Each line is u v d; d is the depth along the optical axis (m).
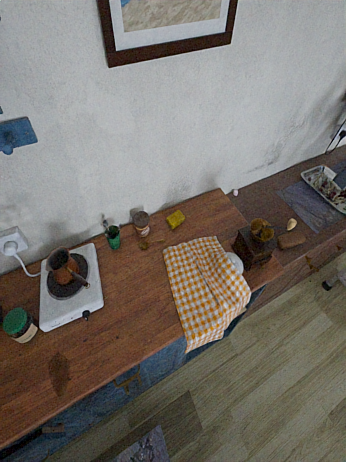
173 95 0.704
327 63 0.947
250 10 0.647
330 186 1.267
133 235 0.938
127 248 0.897
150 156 0.815
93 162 0.720
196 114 0.794
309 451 1.168
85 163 0.709
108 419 1.240
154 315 0.732
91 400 0.760
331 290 1.730
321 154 1.477
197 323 0.712
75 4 0.465
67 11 0.466
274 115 0.999
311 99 1.054
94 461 1.138
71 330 0.701
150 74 0.629
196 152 0.916
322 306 1.651
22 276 0.815
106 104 0.624
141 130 0.730
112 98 0.622
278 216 1.123
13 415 0.571
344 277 1.560
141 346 0.674
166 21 0.549
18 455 0.648
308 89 0.997
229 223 0.985
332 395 1.317
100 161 0.730
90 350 0.666
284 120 1.058
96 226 0.911
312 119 1.168
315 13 0.759
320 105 1.121
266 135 1.066
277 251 0.990
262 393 1.320
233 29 0.659
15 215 0.706
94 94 0.593
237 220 0.996
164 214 1.015
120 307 0.747
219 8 0.588
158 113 0.720
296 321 1.581
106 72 0.573
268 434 1.208
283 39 0.765
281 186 1.268
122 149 0.741
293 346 1.480
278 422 1.239
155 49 0.570
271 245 0.784
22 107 0.536
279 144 1.170
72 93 0.567
